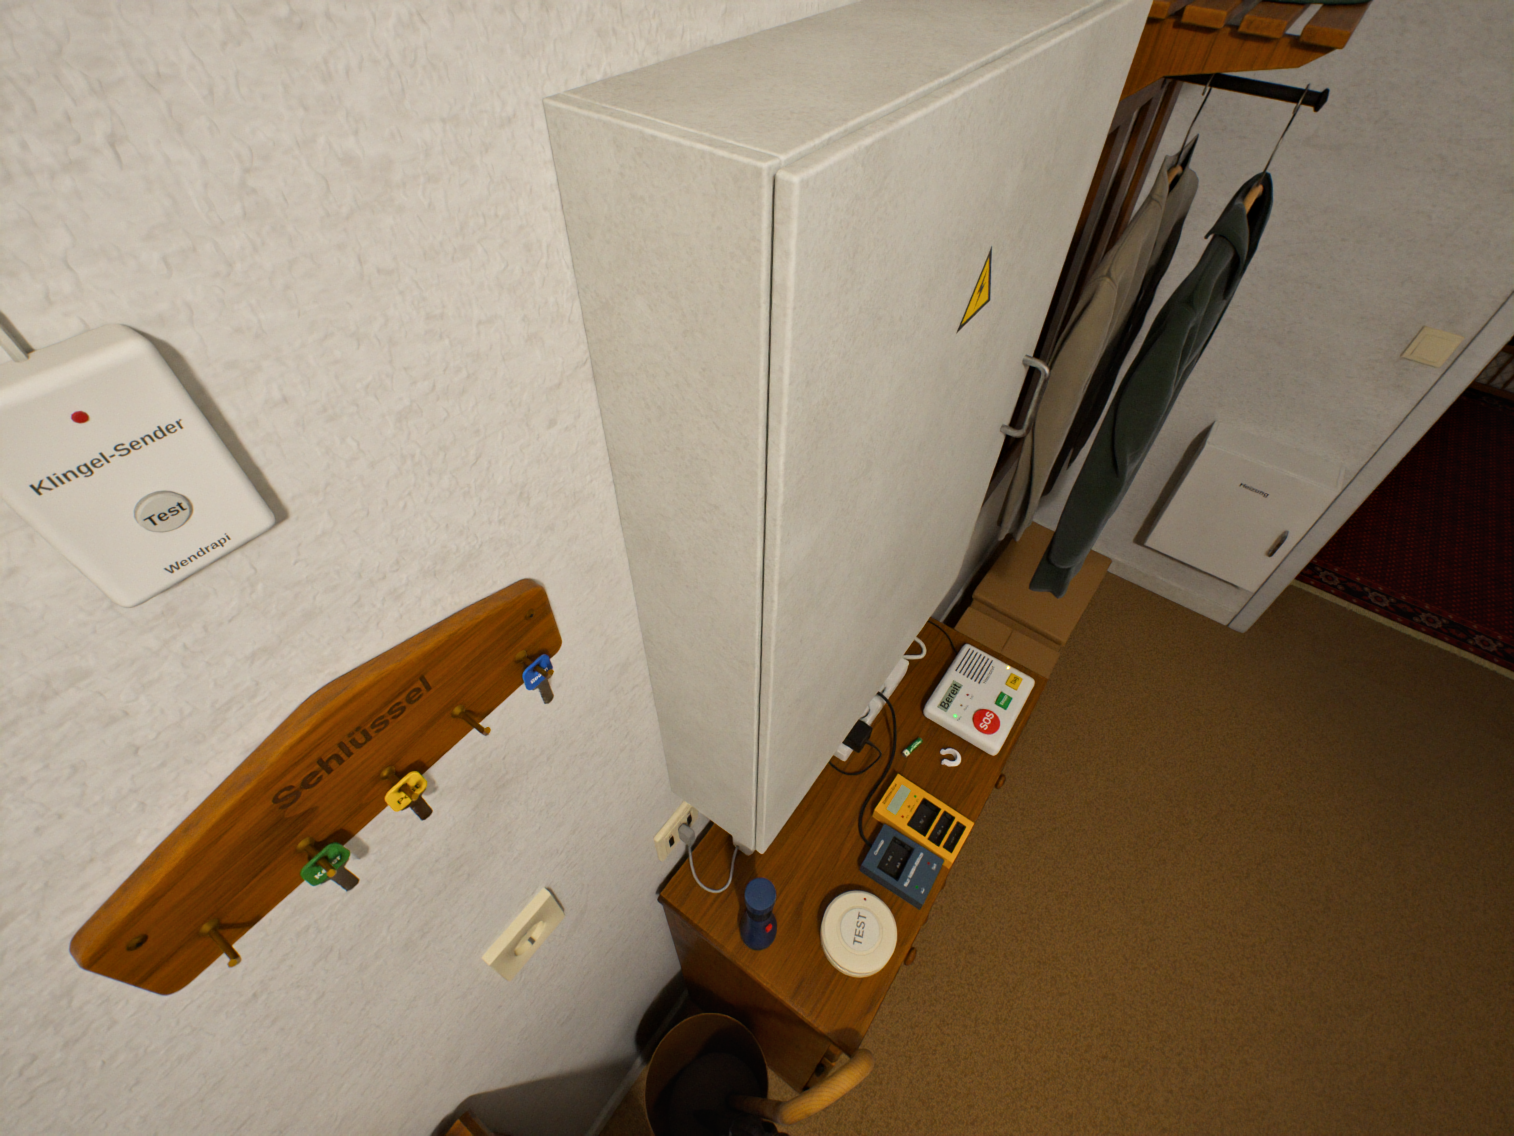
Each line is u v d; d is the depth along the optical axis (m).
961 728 1.181
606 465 0.499
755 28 0.427
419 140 0.296
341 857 0.407
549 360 0.411
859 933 0.964
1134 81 0.848
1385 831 1.931
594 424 0.469
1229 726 2.133
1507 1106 1.524
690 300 0.356
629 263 0.365
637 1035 1.395
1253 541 2.038
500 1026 0.798
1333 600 2.476
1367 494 1.896
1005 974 1.672
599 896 0.871
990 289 0.576
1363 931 1.759
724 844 1.074
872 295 0.392
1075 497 1.301
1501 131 1.375
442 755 0.467
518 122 0.329
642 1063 1.492
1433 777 2.042
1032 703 1.254
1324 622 2.415
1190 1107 1.514
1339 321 1.710
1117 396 1.155
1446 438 3.129
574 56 0.337
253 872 0.379
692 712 0.698
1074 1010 1.627
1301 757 2.072
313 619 0.358
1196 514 2.090
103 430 0.234
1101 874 1.833
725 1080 1.512
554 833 0.691
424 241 0.317
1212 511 2.056
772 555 0.455
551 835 0.688
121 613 0.284
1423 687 2.249
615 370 0.429
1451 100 1.390
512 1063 0.885
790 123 0.319
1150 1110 1.508
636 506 0.515
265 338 0.282
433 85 0.291
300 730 0.364
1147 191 1.779
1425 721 2.166
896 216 0.372
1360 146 1.505
